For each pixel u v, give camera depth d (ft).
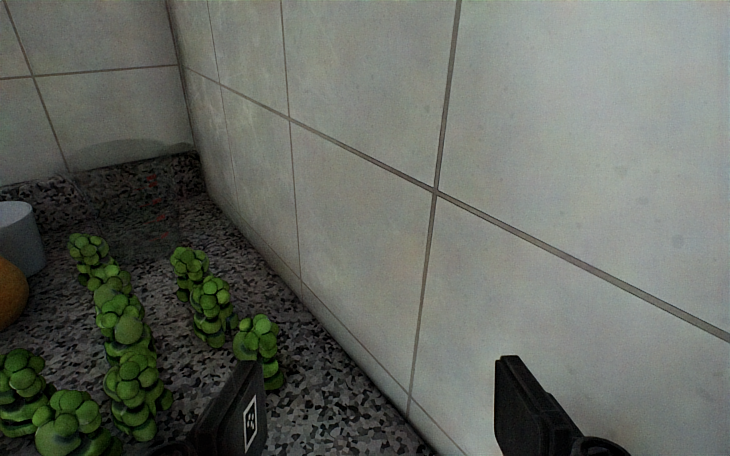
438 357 0.745
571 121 0.423
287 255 1.255
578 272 0.466
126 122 1.627
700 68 0.327
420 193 0.654
